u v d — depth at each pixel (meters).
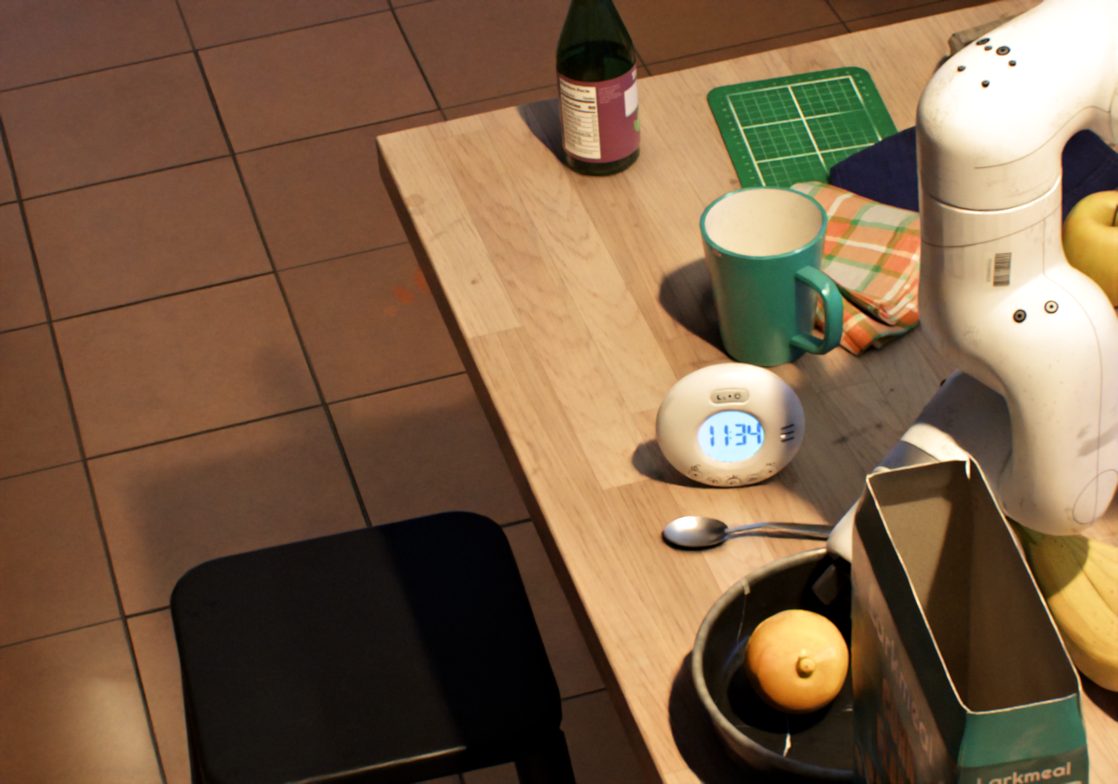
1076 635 1.687
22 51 4.197
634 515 1.857
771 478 1.876
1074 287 1.574
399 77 4.054
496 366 1.996
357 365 3.523
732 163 2.174
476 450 3.373
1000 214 1.542
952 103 1.522
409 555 2.240
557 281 2.071
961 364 1.615
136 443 3.434
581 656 3.078
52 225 3.824
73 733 3.045
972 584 1.482
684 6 4.148
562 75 2.130
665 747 1.687
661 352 1.993
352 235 3.749
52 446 3.443
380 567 2.231
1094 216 1.970
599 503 1.869
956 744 1.294
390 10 4.206
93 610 3.200
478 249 2.111
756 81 2.260
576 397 1.961
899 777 1.422
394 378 3.496
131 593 3.218
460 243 2.119
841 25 4.071
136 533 3.301
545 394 1.966
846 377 1.954
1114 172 2.101
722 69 2.283
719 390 1.817
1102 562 1.722
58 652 3.149
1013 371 1.577
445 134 2.239
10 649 3.159
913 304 2.002
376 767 2.060
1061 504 1.626
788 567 1.733
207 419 3.461
